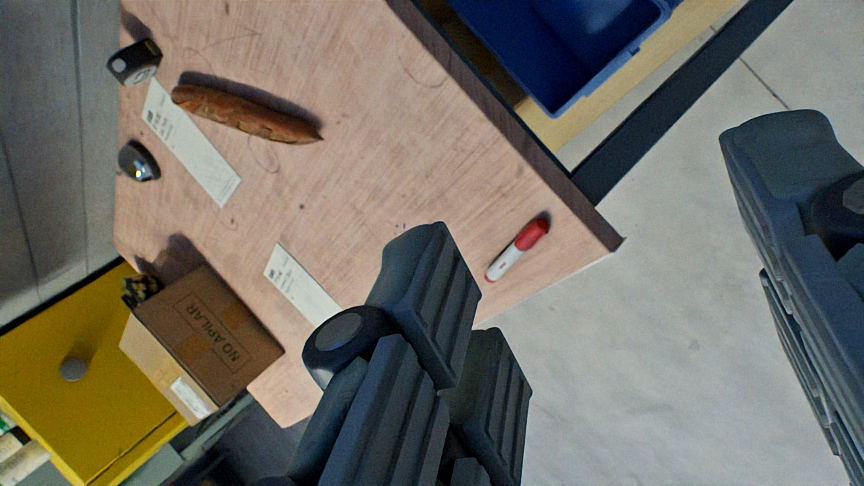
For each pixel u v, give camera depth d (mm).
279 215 1070
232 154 1049
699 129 1452
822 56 1232
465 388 123
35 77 1009
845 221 74
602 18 1241
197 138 1092
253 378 1390
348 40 713
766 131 97
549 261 712
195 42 919
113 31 1044
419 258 115
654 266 1755
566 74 1291
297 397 1575
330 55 748
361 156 824
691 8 1140
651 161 1572
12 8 868
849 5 1167
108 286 1907
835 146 90
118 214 1614
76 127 1199
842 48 1207
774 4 1007
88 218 1569
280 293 1265
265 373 1628
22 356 1764
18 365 1753
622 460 2385
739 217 1517
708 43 906
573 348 2185
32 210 1349
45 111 1097
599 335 2062
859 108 1245
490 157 676
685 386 1952
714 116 1415
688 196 1566
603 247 650
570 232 666
